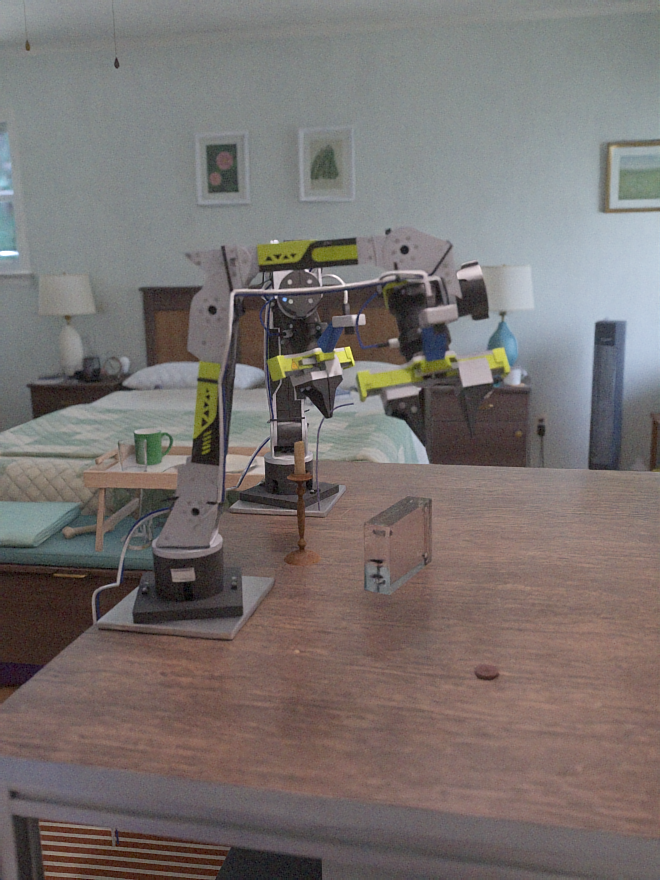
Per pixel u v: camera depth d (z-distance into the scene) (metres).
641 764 0.771
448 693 0.903
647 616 1.082
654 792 0.730
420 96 4.315
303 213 4.548
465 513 1.529
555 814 0.705
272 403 1.554
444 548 1.349
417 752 0.797
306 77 4.398
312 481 1.609
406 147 4.380
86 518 2.643
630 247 4.283
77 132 4.683
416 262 1.006
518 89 4.224
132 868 1.763
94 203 4.750
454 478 1.770
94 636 1.059
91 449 2.995
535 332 4.456
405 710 0.871
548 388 4.505
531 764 0.774
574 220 4.305
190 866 1.765
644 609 1.103
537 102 4.220
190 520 1.086
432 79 4.288
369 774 0.764
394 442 3.137
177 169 4.624
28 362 5.031
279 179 4.534
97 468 2.338
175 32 4.385
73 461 2.846
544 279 4.392
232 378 1.083
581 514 1.509
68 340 4.696
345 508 1.576
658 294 4.305
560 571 1.241
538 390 4.516
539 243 4.359
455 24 4.209
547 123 4.232
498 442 4.172
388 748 0.804
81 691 0.924
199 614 1.076
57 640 2.397
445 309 0.939
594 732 0.823
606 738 0.813
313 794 0.738
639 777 0.752
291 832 0.773
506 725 0.839
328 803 0.735
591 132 4.204
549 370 4.484
